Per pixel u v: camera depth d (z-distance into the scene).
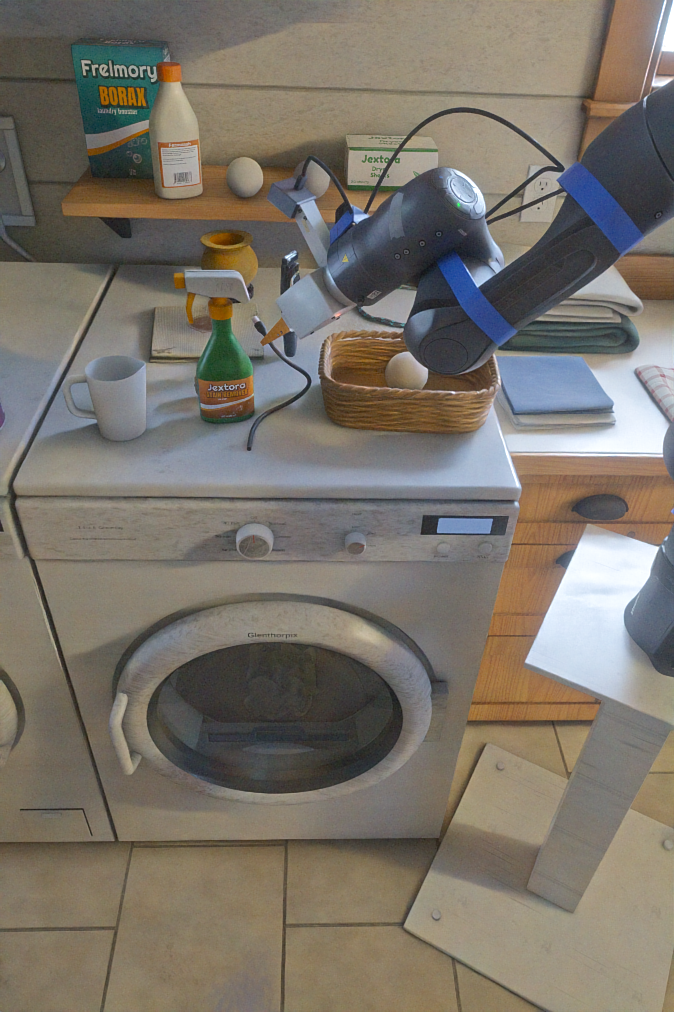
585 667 1.037
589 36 1.417
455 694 1.325
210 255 1.402
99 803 1.519
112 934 1.496
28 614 1.167
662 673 1.031
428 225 0.806
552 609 1.118
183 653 1.158
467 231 0.817
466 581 1.148
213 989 1.429
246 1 1.368
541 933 1.514
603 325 1.488
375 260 0.861
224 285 1.010
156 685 1.215
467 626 1.213
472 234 0.827
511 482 1.046
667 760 1.840
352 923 1.529
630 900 1.569
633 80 1.448
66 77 1.436
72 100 1.460
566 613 1.113
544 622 1.097
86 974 1.440
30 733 1.363
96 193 1.380
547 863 1.490
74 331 1.339
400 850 1.646
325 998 1.424
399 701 1.263
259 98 1.467
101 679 1.272
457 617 1.199
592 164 0.724
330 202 1.387
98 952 1.470
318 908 1.548
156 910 1.534
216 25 1.389
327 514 1.041
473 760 1.821
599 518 1.360
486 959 1.474
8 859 1.601
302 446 1.094
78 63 1.328
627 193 0.707
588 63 1.446
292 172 1.519
